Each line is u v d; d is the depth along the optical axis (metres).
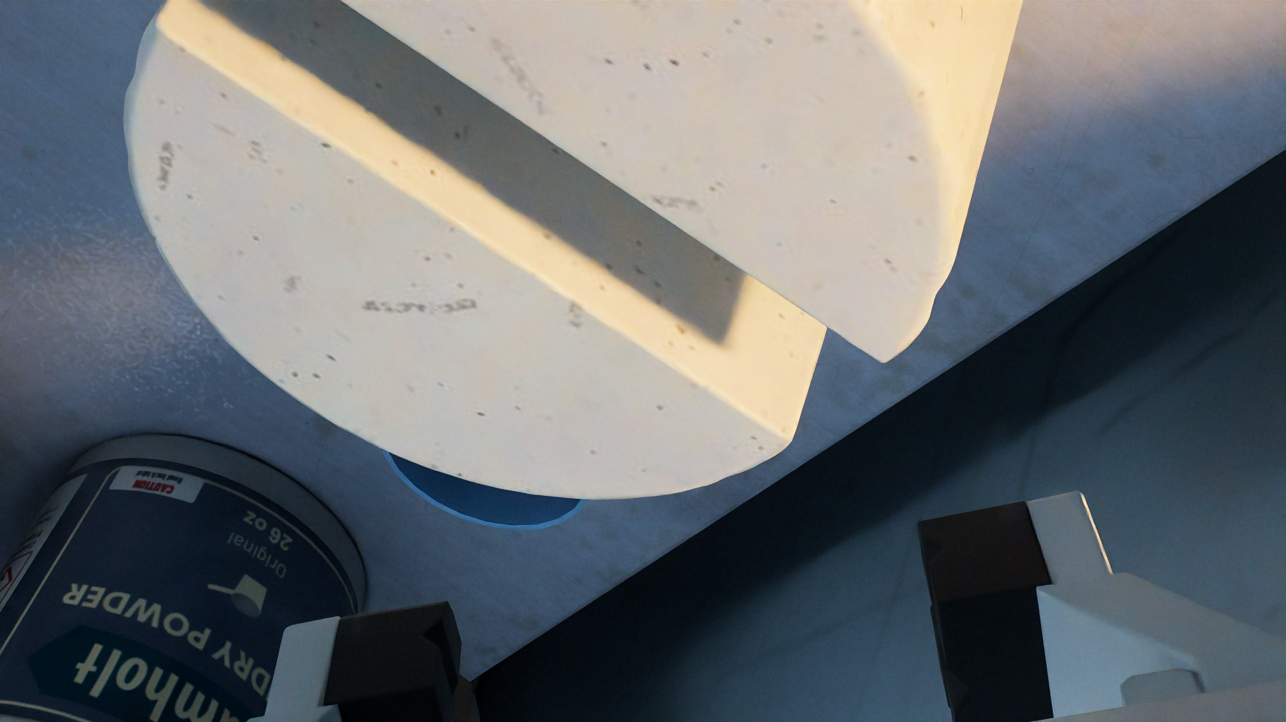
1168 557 0.547
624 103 0.370
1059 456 0.617
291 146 0.396
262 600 0.642
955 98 0.368
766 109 0.364
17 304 0.646
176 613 0.625
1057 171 0.520
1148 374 0.604
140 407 0.664
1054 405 0.636
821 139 0.365
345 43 0.404
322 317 0.425
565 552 0.662
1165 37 0.488
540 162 0.415
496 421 0.433
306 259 0.415
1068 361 0.644
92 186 0.604
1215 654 0.185
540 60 0.368
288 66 0.395
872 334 0.392
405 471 0.596
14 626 0.621
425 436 0.441
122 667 0.610
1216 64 0.489
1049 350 0.657
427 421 0.438
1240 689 0.169
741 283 0.428
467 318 0.415
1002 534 0.210
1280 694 0.167
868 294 0.386
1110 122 0.507
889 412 0.719
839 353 0.578
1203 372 0.583
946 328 0.563
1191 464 0.563
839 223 0.377
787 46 0.354
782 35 0.353
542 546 0.662
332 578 0.667
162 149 0.404
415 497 0.661
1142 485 0.575
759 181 0.375
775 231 0.381
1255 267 0.592
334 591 0.667
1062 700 0.204
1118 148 0.511
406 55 0.410
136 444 0.666
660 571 0.794
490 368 0.423
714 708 0.698
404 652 0.210
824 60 0.354
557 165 0.417
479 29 0.367
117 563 0.632
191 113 0.396
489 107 0.415
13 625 0.622
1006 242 0.539
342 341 0.428
